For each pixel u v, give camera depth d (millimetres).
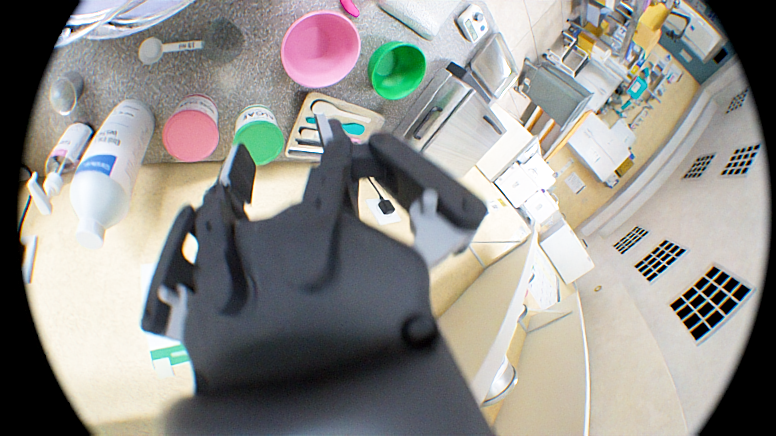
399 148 77
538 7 1096
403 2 235
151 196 196
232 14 144
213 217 52
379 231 56
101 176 67
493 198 1430
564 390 224
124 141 101
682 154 1220
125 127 102
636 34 588
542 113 2809
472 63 437
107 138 76
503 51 457
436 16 284
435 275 502
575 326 379
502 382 203
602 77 2212
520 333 537
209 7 114
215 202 63
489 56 461
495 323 197
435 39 353
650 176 1921
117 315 83
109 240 112
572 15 1255
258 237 54
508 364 227
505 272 401
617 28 1708
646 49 601
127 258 128
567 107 1618
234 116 273
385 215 532
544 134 2771
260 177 381
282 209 62
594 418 353
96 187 62
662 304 566
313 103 354
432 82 441
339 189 57
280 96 302
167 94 160
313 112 367
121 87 89
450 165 633
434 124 454
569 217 3577
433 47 371
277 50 231
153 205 194
